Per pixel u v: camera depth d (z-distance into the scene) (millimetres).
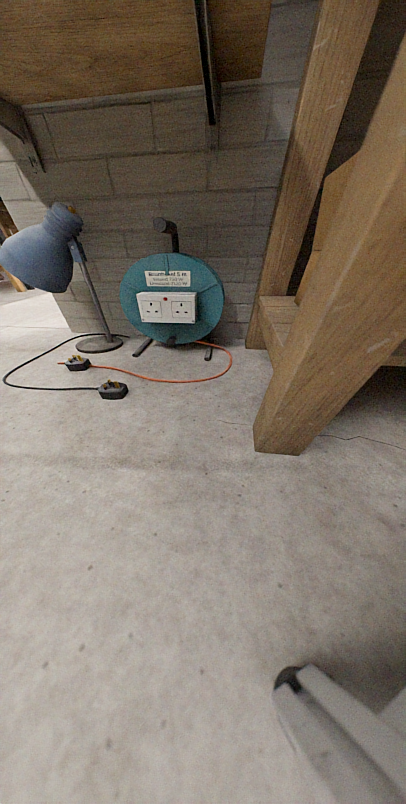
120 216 543
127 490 295
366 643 179
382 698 157
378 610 195
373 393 479
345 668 169
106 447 359
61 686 163
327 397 227
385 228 118
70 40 289
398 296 143
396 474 310
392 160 104
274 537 245
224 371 558
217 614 194
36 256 487
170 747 143
